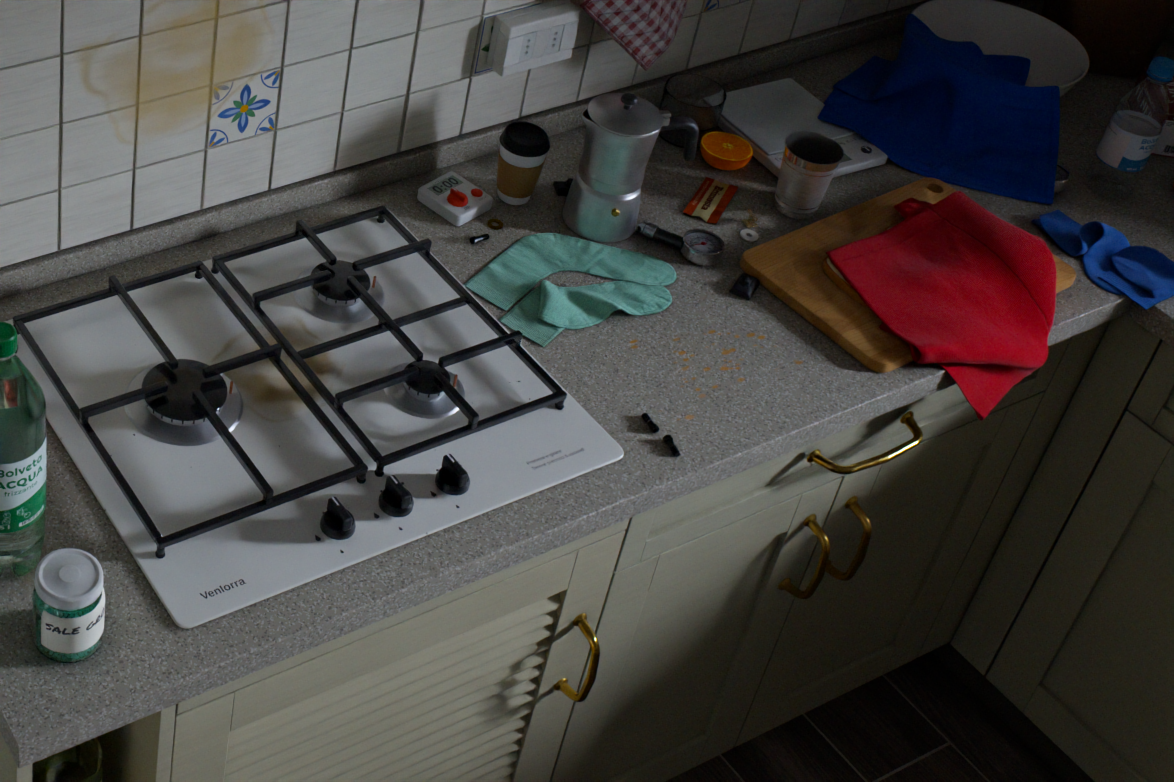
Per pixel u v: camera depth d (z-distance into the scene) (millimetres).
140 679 1701
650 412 2029
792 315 2178
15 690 1686
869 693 2782
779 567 2273
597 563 2033
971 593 2646
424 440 1940
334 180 2316
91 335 2097
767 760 2674
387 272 2212
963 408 2263
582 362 2095
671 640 2264
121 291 2100
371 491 1906
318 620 1767
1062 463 2442
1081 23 2615
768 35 2599
